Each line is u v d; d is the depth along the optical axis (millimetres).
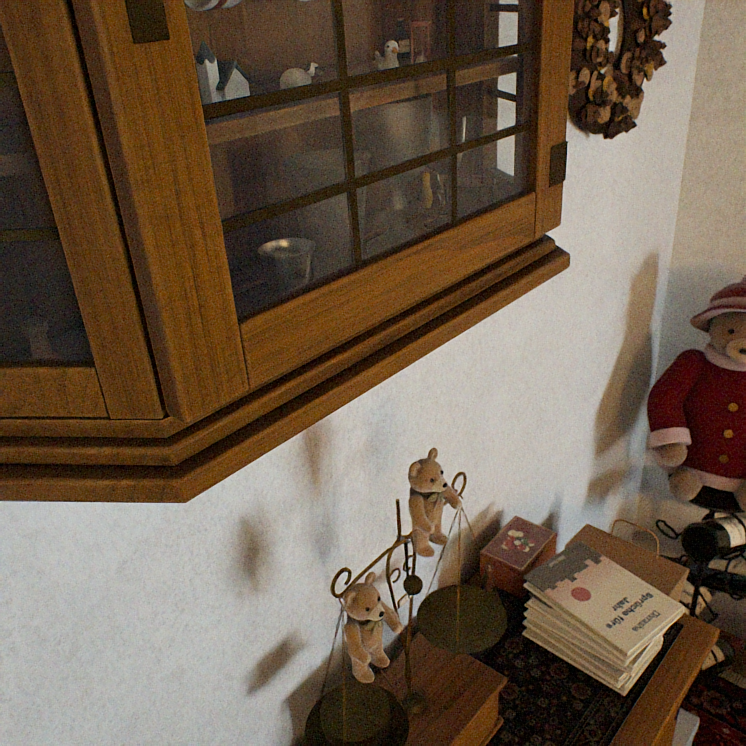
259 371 461
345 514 927
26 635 624
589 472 1554
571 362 1328
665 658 1049
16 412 453
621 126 1103
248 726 894
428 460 711
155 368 431
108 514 654
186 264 397
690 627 1095
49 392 442
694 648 1061
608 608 998
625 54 1102
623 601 1007
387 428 945
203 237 400
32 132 365
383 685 933
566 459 1437
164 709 775
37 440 455
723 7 1326
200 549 751
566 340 1286
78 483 439
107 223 383
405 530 1049
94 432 451
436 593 982
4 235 401
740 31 1323
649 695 998
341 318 506
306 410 498
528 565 1139
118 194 373
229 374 441
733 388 1346
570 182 1139
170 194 378
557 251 737
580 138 1125
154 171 367
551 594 1027
